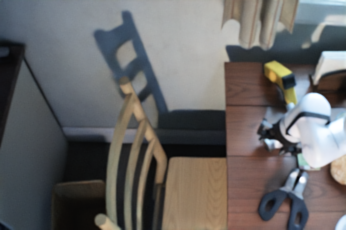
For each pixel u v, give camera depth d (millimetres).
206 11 1221
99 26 1297
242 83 1256
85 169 1941
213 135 1899
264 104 1218
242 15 1026
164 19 1260
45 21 1279
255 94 1235
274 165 1123
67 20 1274
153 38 1341
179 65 1465
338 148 836
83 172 1934
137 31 1314
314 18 1193
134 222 1810
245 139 1165
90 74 1533
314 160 838
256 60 1418
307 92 1233
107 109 1756
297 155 1127
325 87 1207
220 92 1606
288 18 1105
